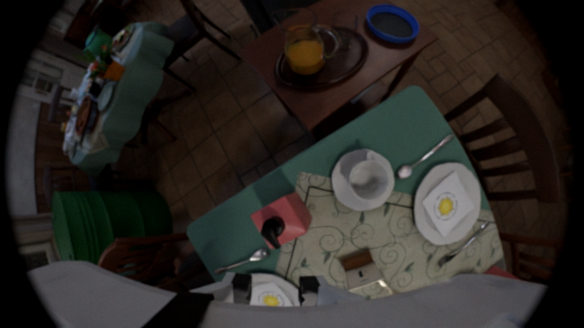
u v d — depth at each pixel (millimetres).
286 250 439
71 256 538
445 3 1000
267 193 458
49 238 700
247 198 468
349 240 411
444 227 354
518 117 233
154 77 757
